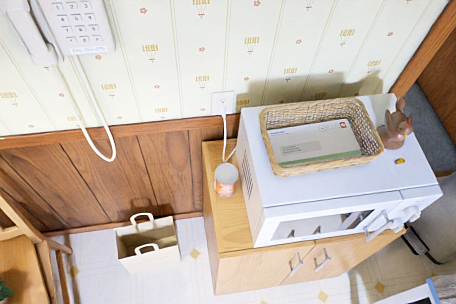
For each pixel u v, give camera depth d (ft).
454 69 7.383
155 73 3.351
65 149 4.184
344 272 5.669
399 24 3.299
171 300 5.934
